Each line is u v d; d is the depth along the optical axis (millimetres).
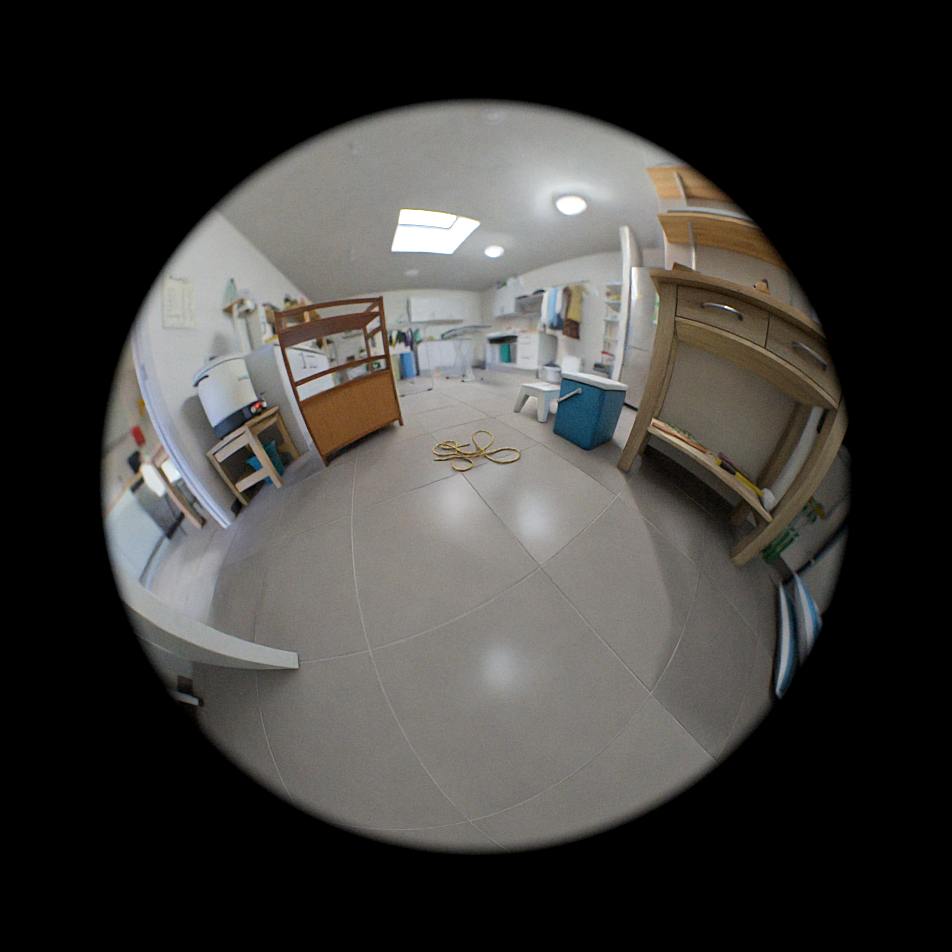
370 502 576
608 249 740
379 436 1036
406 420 1226
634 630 206
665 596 235
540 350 2554
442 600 332
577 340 2234
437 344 3562
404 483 655
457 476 678
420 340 1927
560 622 272
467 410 1310
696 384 367
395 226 626
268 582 264
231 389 283
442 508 553
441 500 581
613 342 1580
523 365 2989
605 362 1955
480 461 751
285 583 285
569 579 349
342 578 346
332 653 188
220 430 288
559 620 276
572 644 228
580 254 1096
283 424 753
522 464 725
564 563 384
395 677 184
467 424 1081
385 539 458
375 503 573
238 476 520
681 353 369
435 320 3370
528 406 1381
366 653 212
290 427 826
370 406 894
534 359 2694
